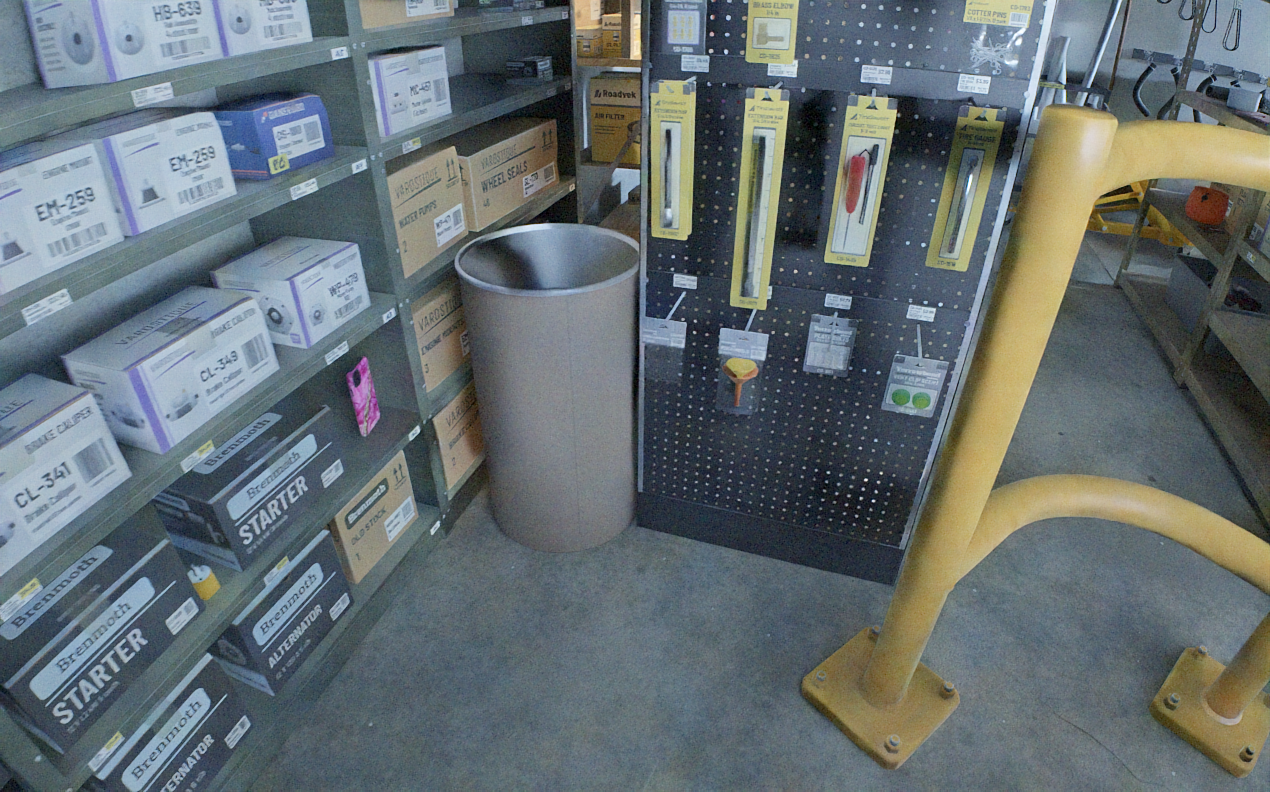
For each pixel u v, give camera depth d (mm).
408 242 1372
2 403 753
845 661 1313
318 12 1052
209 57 834
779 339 1287
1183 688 1214
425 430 1481
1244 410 1955
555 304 1251
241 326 990
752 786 1141
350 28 1037
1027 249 741
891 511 1410
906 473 1349
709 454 1489
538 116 1977
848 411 1319
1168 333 2395
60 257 715
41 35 713
